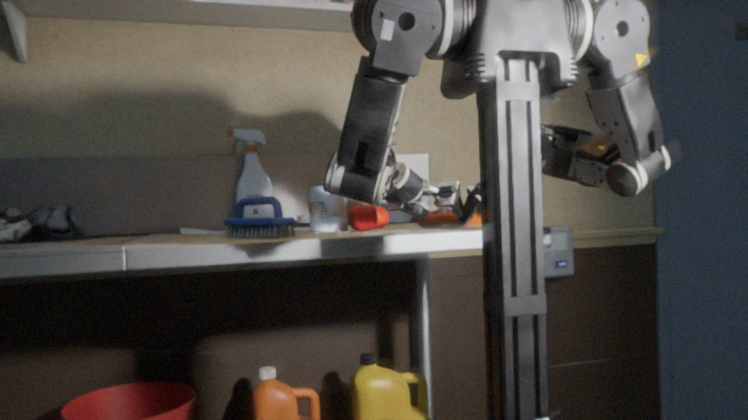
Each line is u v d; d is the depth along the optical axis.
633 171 0.833
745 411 2.065
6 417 1.368
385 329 1.654
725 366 2.036
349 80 1.625
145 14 1.406
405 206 1.103
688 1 1.990
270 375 1.410
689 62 1.990
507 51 0.740
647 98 0.816
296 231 1.276
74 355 1.414
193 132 1.500
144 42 1.464
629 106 0.800
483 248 0.784
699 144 2.002
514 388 0.745
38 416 1.389
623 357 1.901
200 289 1.504
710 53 2.019
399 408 1.398
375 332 1.645
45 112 1.396
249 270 1.541
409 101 1.678
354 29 0.734
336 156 0.777
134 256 0.875
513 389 0.734
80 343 1.418
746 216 2.066
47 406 1.395
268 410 1.383
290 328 1.573
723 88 2.036
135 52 1.458
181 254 0.895
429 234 1.019
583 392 1.854
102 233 1.423
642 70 1.927
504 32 0.699
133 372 1.454
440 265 1.706
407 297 1.674
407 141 1.676
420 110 1.688
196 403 1.331
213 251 0.910
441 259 1.706
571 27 0.738
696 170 1.997
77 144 1.417
